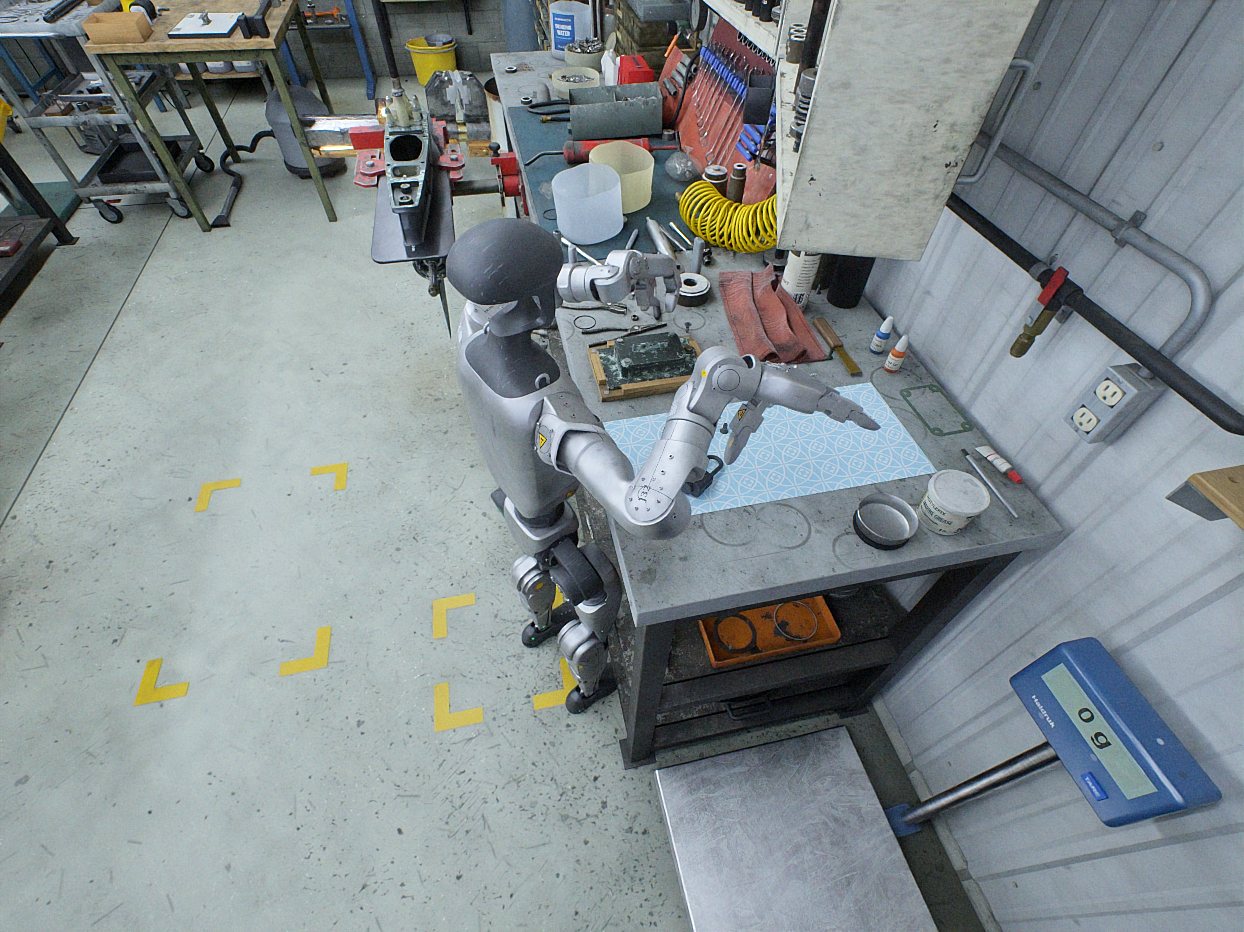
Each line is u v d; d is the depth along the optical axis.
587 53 2.243
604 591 1.179
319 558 1.920
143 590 1.842
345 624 1.773
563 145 1.858
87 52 2.725
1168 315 0.766
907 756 1.507
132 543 1.952
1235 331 0.701
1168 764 0.759
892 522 0.925
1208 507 0.684
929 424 1.077
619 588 1.188
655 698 1.170
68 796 1.479
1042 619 1.033
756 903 1.282
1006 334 1.003
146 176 3.233
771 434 1.056
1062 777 1.050
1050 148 0.886
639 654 1.016
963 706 1.275
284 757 1.535
